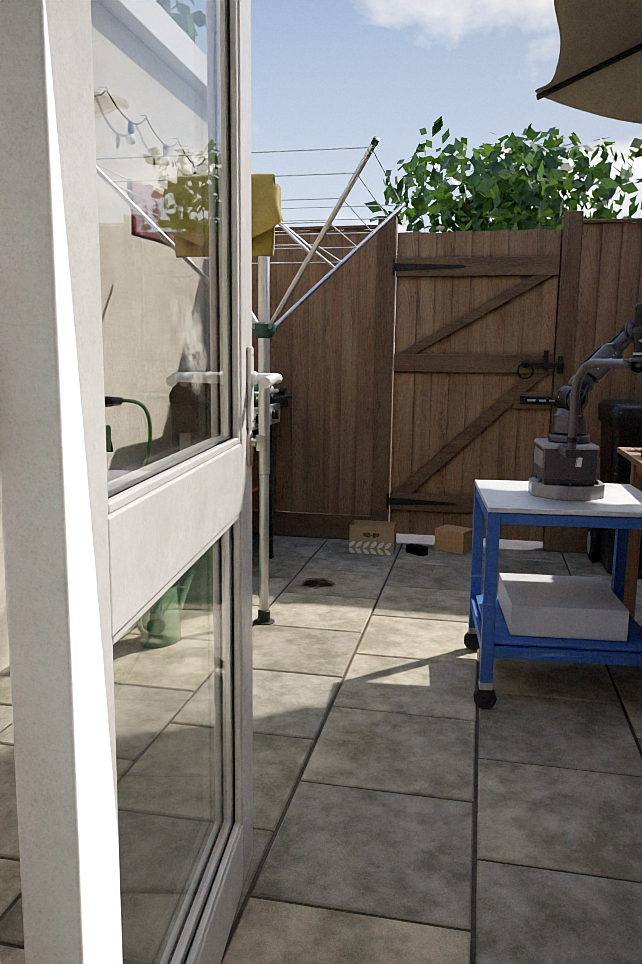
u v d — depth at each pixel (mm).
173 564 1040
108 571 803
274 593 3667
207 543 1228
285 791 2005
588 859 1748
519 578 2798
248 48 1440
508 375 4437
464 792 2010
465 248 4376
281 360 4671
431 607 3487
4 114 642
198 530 1169
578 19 2289
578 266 4246
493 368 4421
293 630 3177
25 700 726
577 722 2403
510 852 1769
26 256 659
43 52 632
